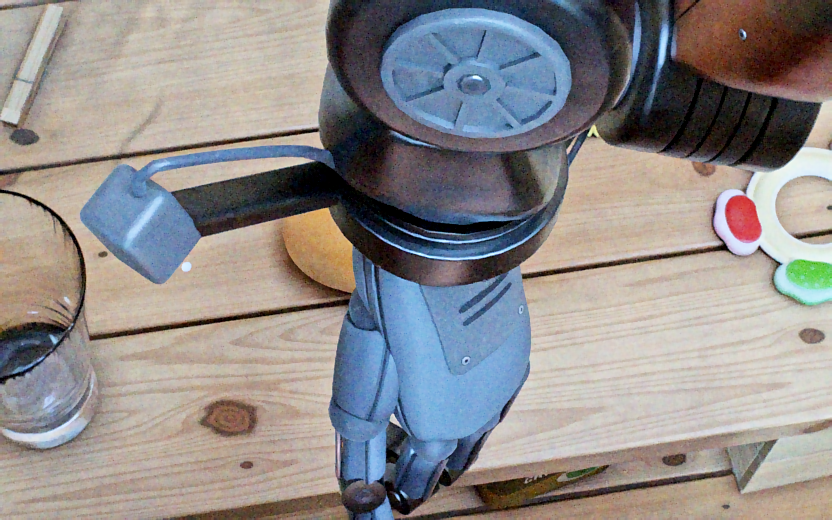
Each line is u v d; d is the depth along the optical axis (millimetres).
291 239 863
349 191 460
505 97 389
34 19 962
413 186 434
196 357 888
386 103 399
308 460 868
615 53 376
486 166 423
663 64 611
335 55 388
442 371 506
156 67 952
